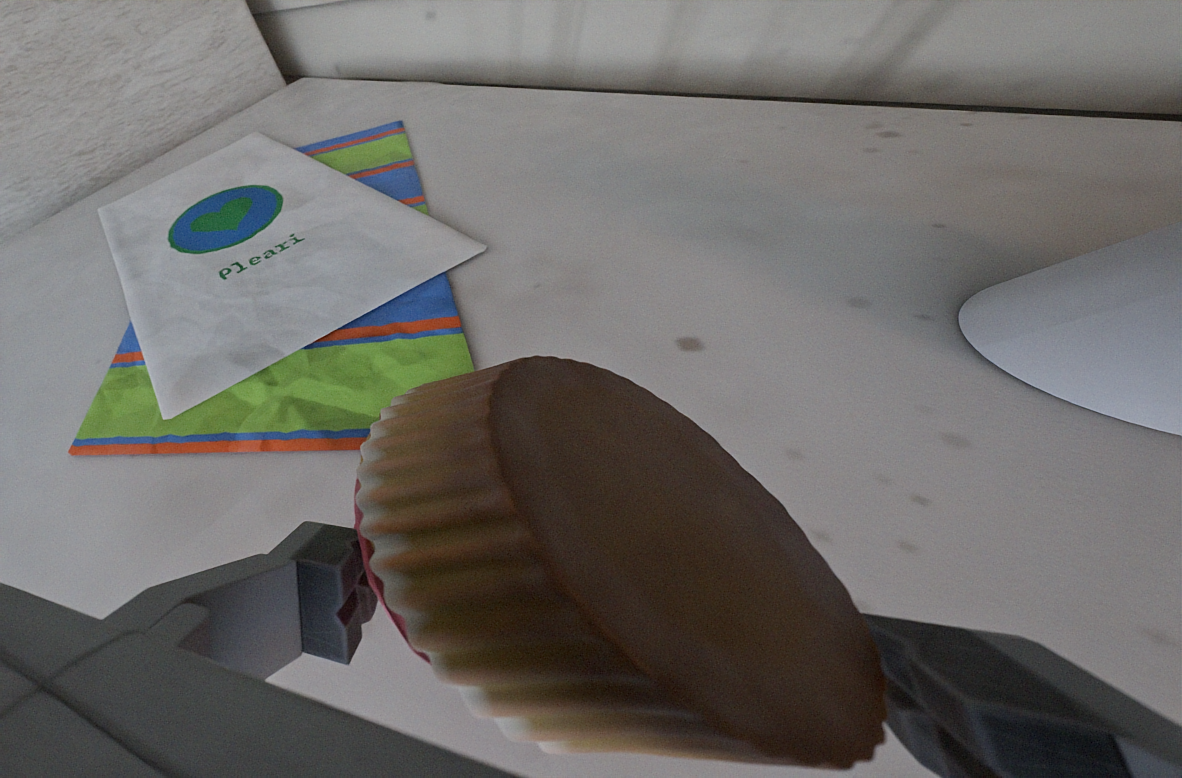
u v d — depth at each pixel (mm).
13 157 430
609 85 315
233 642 60
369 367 167
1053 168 139
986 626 81
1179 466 88
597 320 152
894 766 74
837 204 154
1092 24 169
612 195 193
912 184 151
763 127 194
